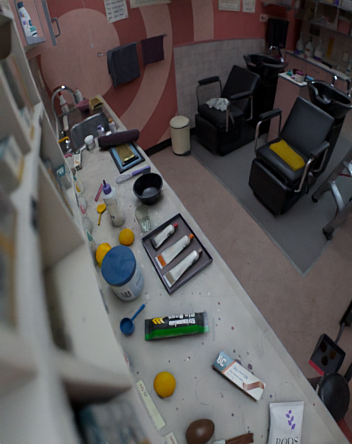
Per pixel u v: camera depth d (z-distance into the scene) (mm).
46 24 595
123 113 1990
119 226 767
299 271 1549
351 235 1680
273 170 1637
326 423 352
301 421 359
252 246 1723
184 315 528
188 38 1833
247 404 425
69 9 1067
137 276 567
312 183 2010
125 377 171
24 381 60
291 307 1398
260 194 1849
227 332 536
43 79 1291
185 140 2342
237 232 1813
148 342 535
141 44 1570
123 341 538
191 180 2221
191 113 2502
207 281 625
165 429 406
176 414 427
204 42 1949
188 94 2298
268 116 1594
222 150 2373
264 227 1820
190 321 511
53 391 62
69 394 98
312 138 1543
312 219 1828
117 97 1842
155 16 1509
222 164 2342
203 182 2192
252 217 1891
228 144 2439
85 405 134
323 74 2281
